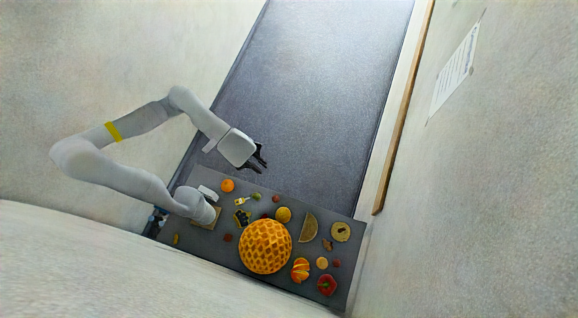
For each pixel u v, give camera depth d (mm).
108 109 1528
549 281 371
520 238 432
